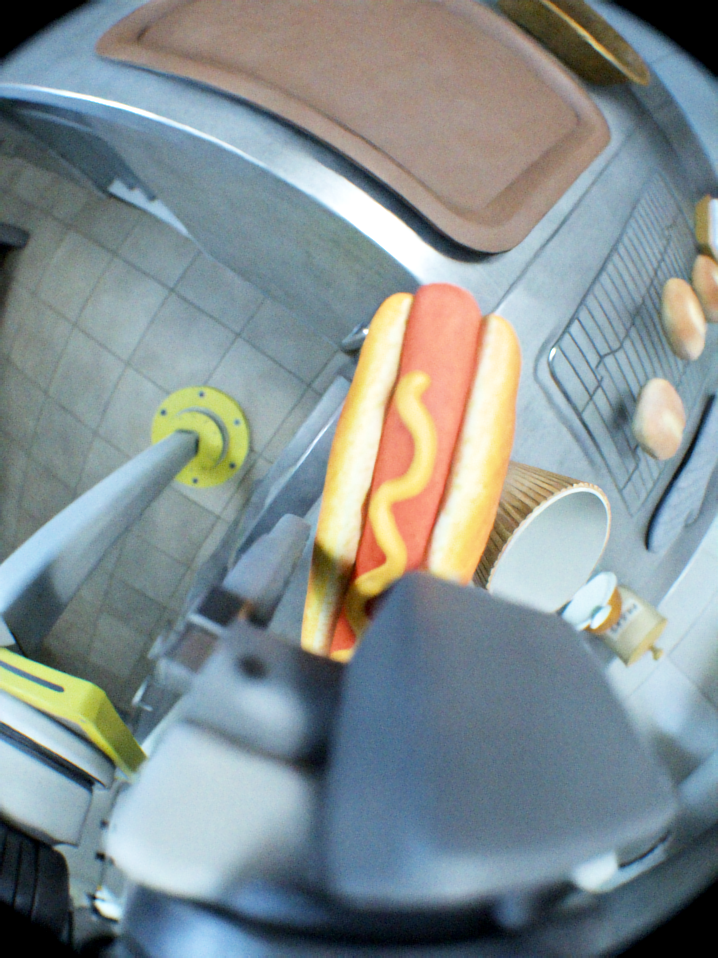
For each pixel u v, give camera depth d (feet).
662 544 1.108
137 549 3.769
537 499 0.470
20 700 0.344
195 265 2.709
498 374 0.229
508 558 0.752
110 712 0.481
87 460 3.217
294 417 3.533
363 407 0.273
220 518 3.820
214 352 3.114
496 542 0.502
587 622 1.045
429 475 0.244
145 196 1.770
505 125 0.454
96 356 2.816
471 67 0.351
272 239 1.009
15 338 2.391
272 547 0.273
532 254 0.631
